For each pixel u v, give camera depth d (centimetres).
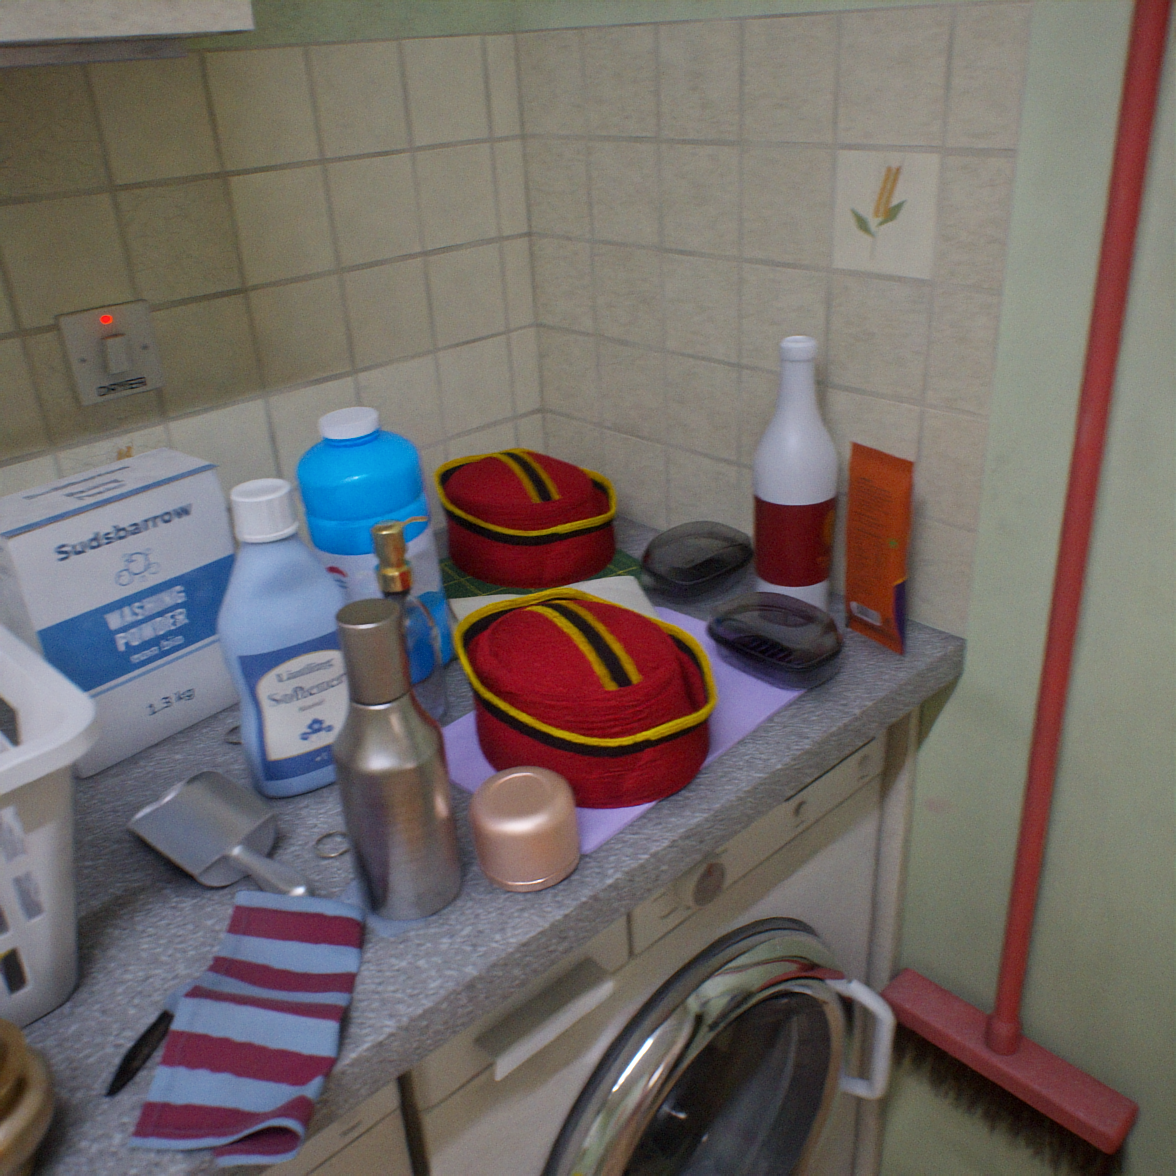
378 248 123.3
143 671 97.6
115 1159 62.9
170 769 96.9
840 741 98.4
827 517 108.9
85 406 106.9
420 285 128.3
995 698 109.9
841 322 108.2
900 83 95.6
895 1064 130.1
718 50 107.9
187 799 91.4
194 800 91.0
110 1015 72.3
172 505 95.8
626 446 137.0
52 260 101.2
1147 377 88.9
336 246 119.9
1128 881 105.8
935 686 108.1
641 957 98.9
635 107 117.9
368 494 97.2
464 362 135.8
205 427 115.7
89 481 96.1
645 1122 98.3
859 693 101.9
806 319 111.0
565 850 80.4
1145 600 95.2
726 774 92.0
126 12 70.3
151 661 98.0
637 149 119.7
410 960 75.3
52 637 90.8
